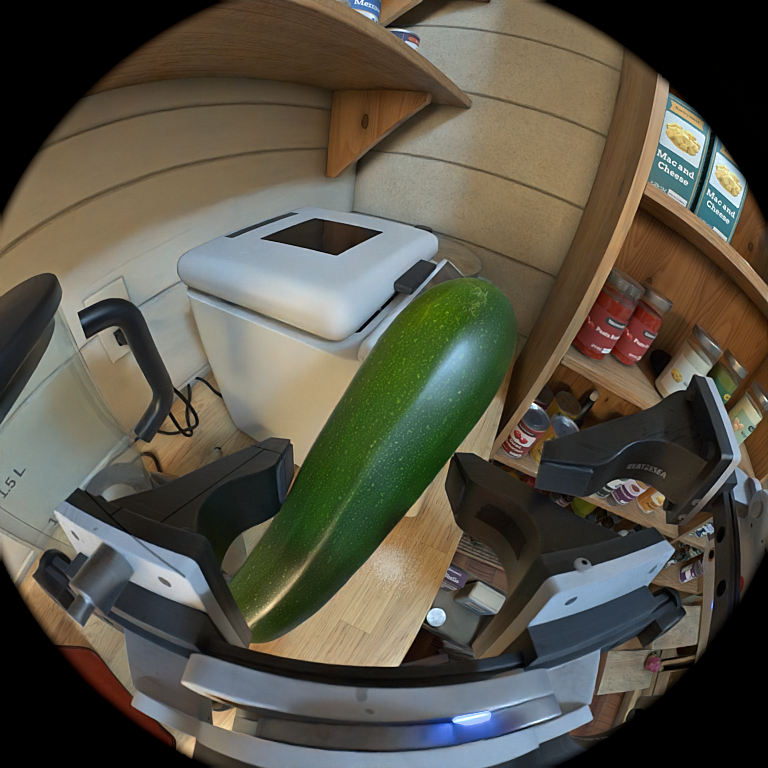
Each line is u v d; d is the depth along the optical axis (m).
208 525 0.066
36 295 0.064
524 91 0.346
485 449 0.485
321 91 0.386
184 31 0.063
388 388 0.093
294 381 0.270
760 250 0.198
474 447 0.486
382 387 0.093
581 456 0.081
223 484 0.074
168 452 0.396
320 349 0.225
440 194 0.601
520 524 0.076
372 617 0.288
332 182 0.594
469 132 0.468
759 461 0.259
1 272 0.102
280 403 0.311
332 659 0.243
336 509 0.087
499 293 0.103
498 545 0.085
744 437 0.265
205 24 0.065
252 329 0.248
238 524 0.082
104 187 0.190
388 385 0.093
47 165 0.096
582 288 0.358
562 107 0.332
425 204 0.635
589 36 0.162
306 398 0.279
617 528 0.787
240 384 0.330
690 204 0.199
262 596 0.082
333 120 0.457
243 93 0.269
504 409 0.654
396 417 0.090
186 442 0.416
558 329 0.433
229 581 0.090
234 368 0.312
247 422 0.398
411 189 0.623
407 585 0.322
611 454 0.076
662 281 0.434
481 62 0.332
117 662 0.147
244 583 0.085
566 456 0.084
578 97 0.296
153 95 0.159
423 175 0.586
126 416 0.372
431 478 0.099
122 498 0.055
